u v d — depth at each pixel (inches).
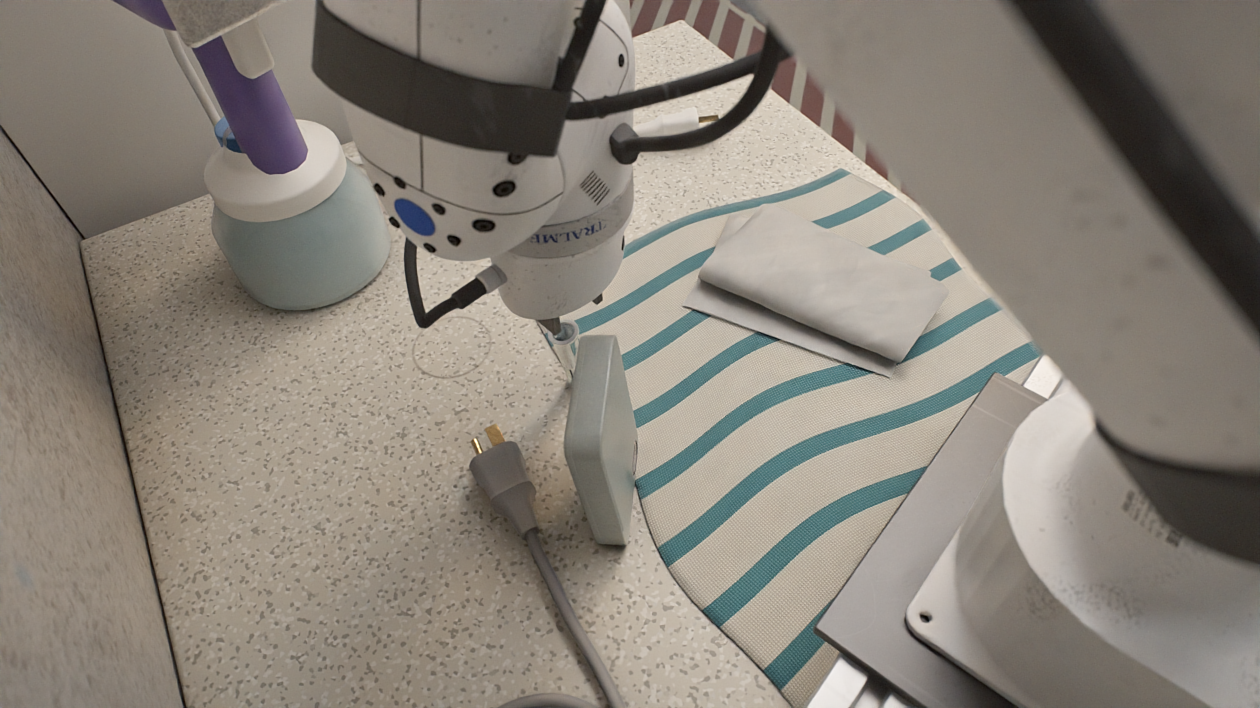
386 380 20.71
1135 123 2.96
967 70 3.74
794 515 17.74
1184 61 3.21
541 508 18.22
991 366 19.91
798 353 20.49
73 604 13.68
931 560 14.91
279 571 17.62
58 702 11.82
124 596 15.89
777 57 9.38
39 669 11.74
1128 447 5.14
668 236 23.31
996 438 16.43
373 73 9.71
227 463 19.42
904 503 15.65
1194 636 10.94
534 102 9.88
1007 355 20.08
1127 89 2.93
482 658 16.22
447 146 10.51
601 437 14.30
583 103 10.19
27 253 19.92
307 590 17.31
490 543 17.76
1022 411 16.79
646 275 22.44
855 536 17.36
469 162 10.64
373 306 22.33
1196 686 10.58
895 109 4.23
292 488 18.89
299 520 18.36
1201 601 10.72
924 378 19.81
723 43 91.82
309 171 20.33
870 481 18.15
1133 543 10.90
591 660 15.75
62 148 23.73
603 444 14.42
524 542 17.73
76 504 15.73
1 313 16.57
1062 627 11.57
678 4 97.58
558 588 16.60
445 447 19.36
